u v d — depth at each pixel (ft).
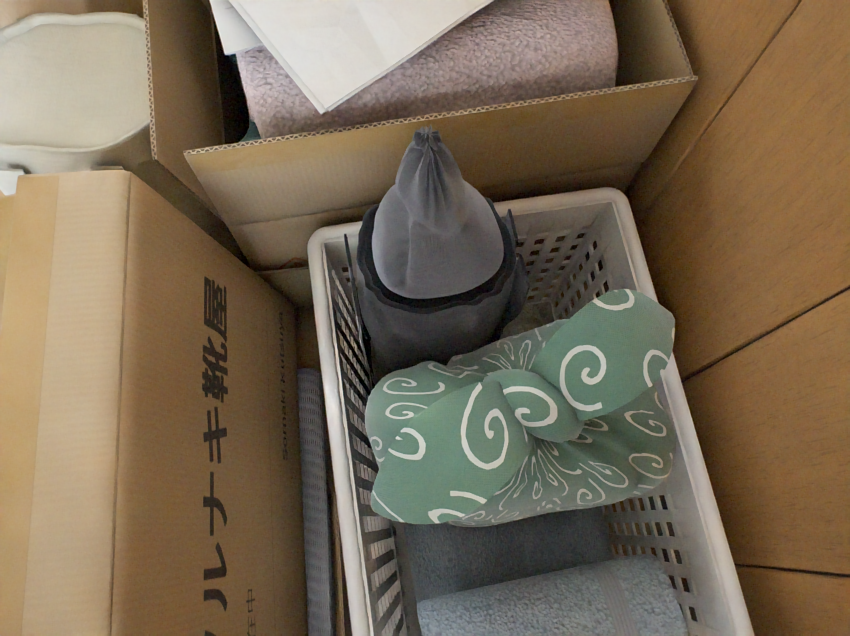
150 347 1.299
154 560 1.205
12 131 1.662
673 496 1.639
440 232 1.186
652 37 1.610
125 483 1.156
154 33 1.539
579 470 1.290
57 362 1.193
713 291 1.622
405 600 2.130
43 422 1.158
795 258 1.290
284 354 2.002
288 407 1.968
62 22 1.767
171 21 1.651
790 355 1.352
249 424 1.689
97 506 1.119
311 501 2.021
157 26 1.563
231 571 1.481
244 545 1.561
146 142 1.689
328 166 1.515
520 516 1.487
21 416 1.158
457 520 1.509
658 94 1.467
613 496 1.386
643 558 1.505
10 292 1.228
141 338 1.273
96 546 1.099
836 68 1.108
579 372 1.162
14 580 1.074
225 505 1.500
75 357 1.198
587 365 1.159
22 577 1.076
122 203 1.305
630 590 1.432
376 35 1.333
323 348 1.610
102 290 1.242
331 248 1.757
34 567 1.082
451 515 1.110
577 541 1.724
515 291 1.516
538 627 1.398
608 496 1.381
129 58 1.734
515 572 1.708
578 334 1.167
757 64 1.317
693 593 1.584
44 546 1.094
